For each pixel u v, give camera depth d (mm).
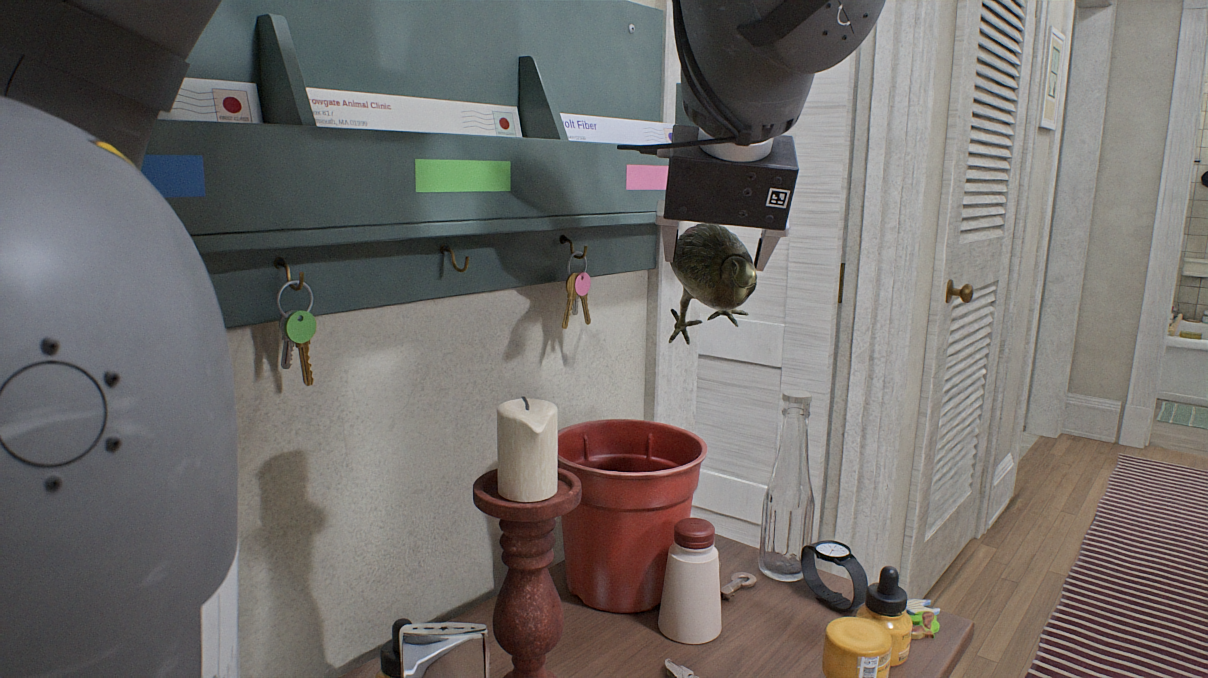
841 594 808
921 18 1545
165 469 209
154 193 236
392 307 693
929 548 2253
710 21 536
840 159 1653
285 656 659
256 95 554
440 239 707
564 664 694
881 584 700
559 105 798
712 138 626
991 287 2391
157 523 208
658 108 926
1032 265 2791
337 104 603
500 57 728
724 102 579
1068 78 3627
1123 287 3617
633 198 809
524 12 742
